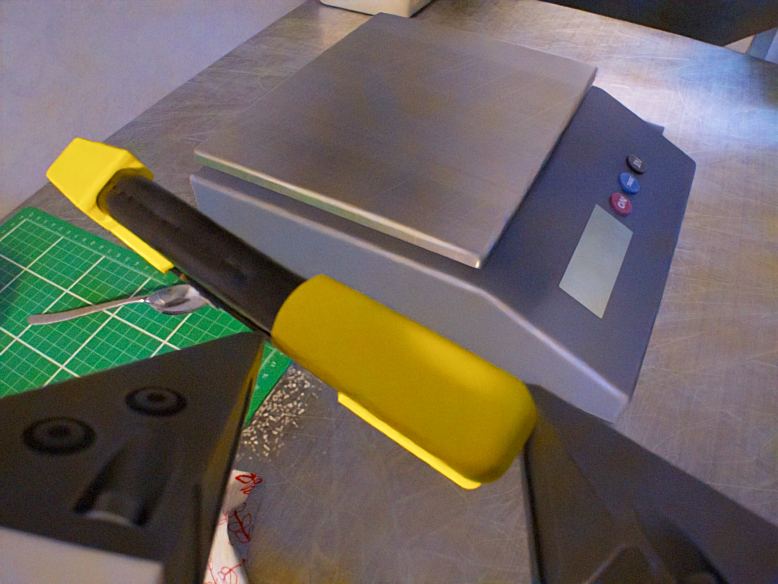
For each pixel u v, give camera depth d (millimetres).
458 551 299
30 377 365
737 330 395
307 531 306
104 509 54
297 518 311
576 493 83
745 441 338
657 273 373
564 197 376
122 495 55
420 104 403
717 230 465
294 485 324
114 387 78
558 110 400
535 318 317
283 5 740
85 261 436
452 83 423
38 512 51
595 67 445
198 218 131
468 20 729
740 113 592
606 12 868
